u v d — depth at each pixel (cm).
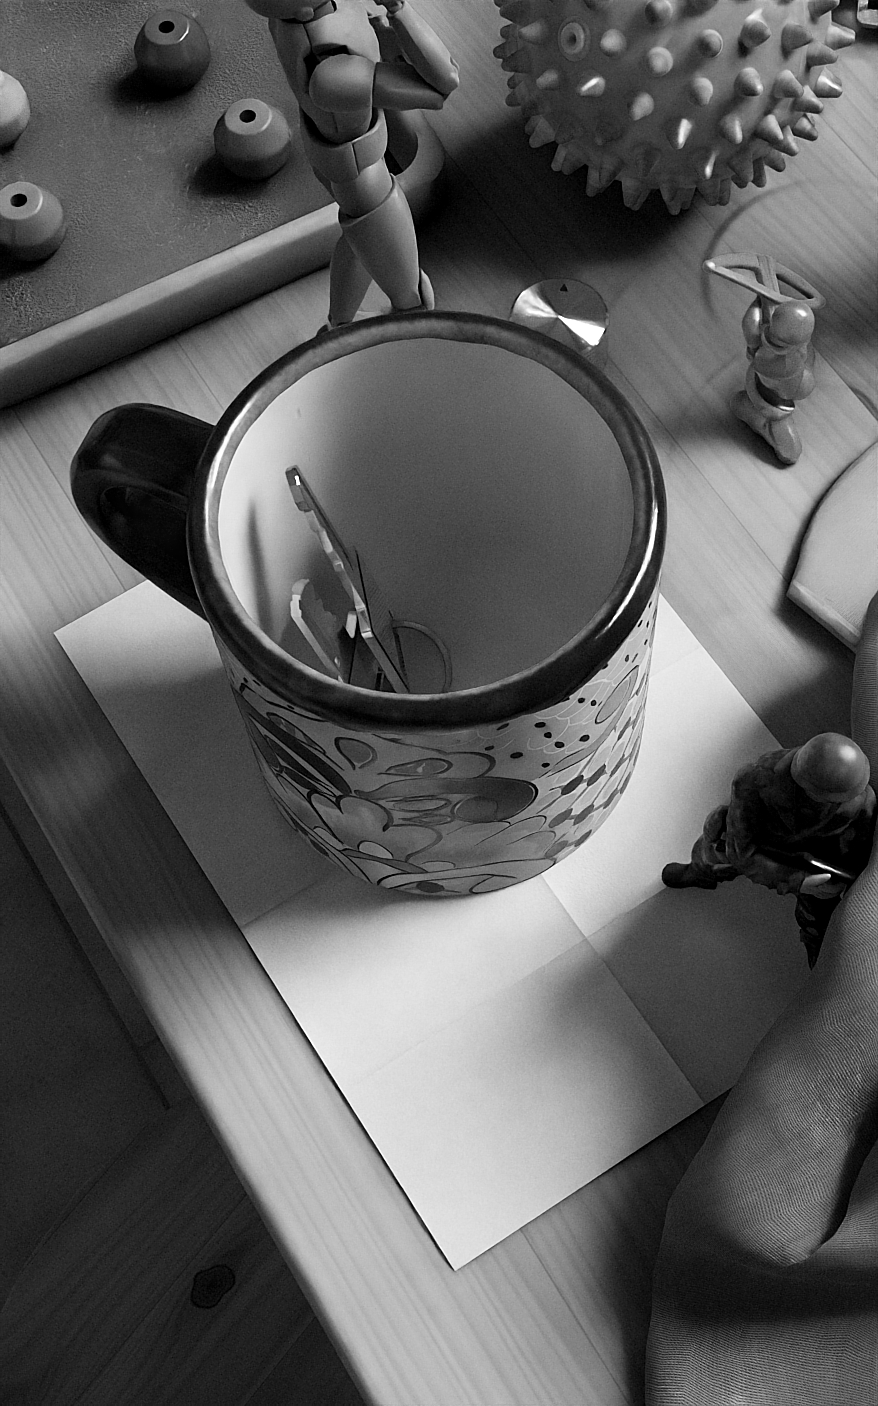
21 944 121.4
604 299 51.9
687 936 44.3
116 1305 68.0
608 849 45.3
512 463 44.0
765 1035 39.3
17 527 49.7
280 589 45.2
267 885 45.3
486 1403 40.5
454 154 54.1
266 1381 66.8
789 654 47.3
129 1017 119.2
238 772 46.5
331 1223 42.1
